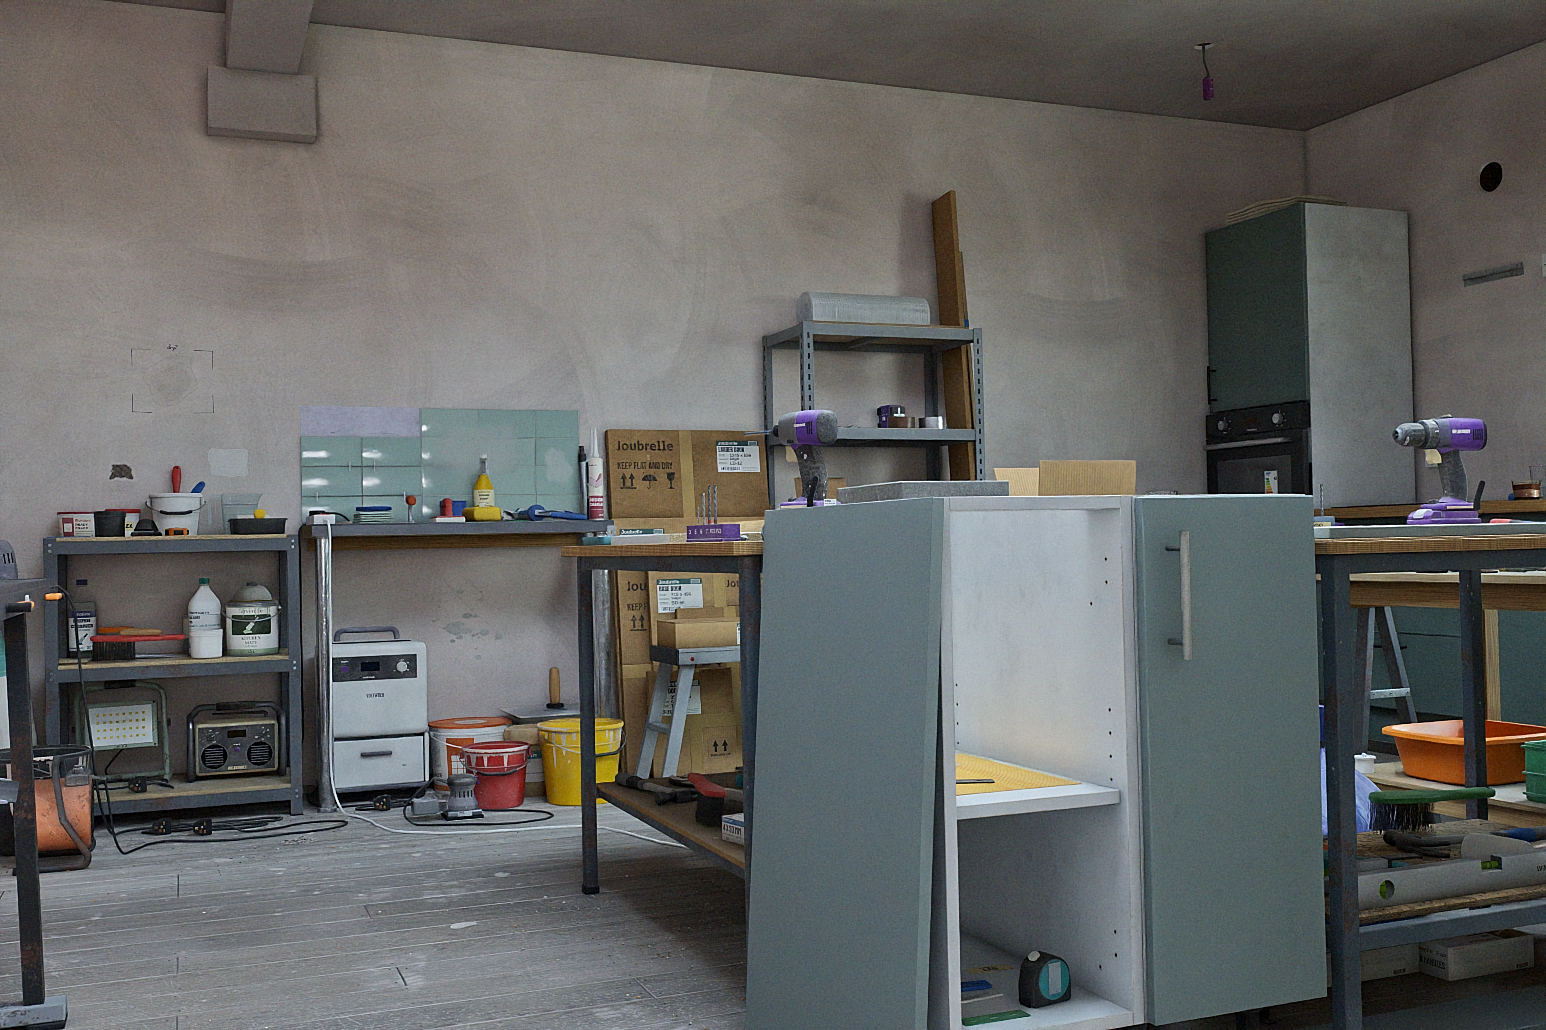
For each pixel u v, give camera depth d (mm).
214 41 4947
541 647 5315
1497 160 5721
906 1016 1865
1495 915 2237
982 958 2262
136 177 4846
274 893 3531
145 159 4857
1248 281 6204
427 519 5165
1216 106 6276
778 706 2311
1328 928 2161
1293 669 2081
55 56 4764
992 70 5732
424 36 5210
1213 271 6413
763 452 5599
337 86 5094
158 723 4648
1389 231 6078
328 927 3200
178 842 4194
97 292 4794
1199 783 2015
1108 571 2029
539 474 5319
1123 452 6280
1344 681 2134
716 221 5608
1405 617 5432
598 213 5434
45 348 4732
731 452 5549
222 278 4938
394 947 3025
